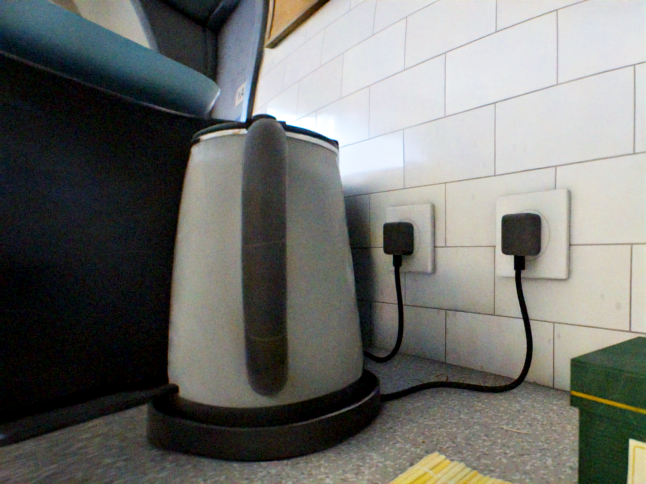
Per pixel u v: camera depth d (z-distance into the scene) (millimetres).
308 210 279
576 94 373
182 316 245
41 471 239
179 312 246
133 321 323
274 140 206
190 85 385
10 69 299
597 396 195
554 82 387
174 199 346
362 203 579
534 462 256
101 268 309
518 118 413
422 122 499
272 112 765
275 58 774
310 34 679
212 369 239
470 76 450
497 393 383
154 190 331
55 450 258
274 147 204
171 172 341
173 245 348
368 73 564
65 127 304
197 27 1545
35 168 297
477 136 446
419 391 389
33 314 296
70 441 265
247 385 245
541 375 405
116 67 352
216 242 245
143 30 1493
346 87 598
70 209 302
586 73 367
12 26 339
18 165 294
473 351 460
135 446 244
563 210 374
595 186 365
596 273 366
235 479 209
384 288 555
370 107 562
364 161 574
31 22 338
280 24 755
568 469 248
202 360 239
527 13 402
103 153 311
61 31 341
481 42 439
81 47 345
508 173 422
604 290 362
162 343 340
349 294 313
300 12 689
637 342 246
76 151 305
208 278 243
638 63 338
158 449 237
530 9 400
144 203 326
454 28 463
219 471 215
